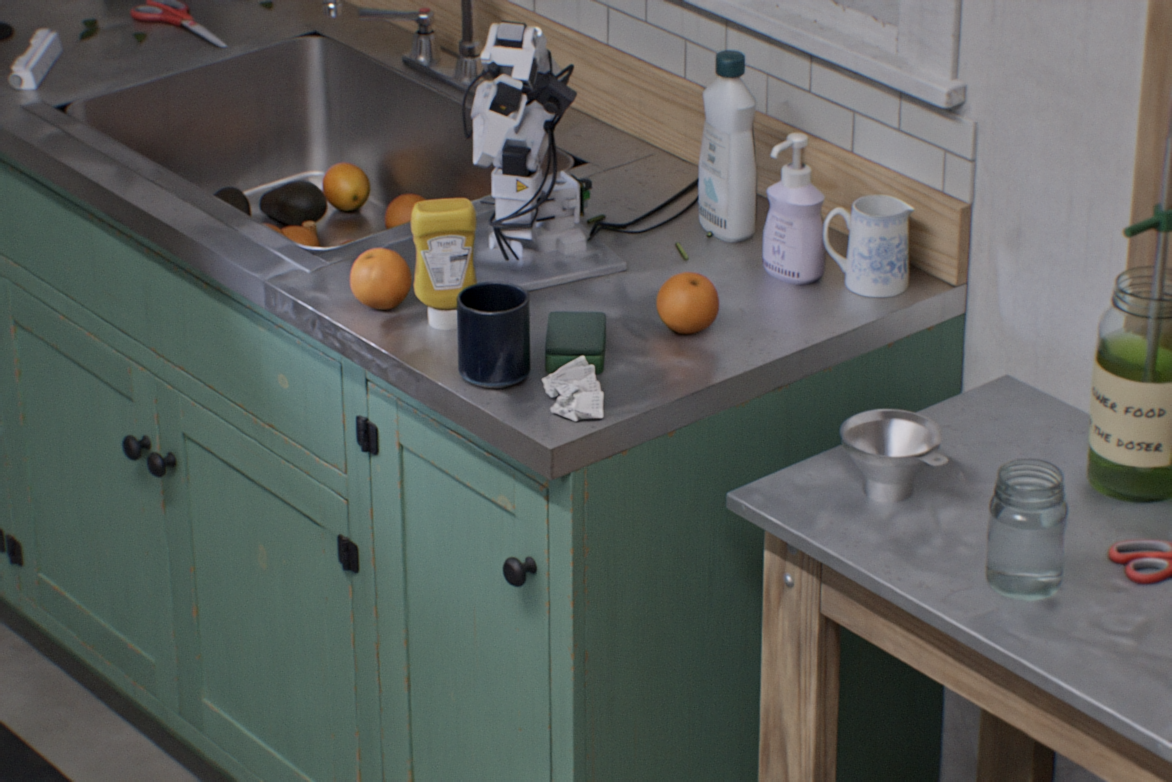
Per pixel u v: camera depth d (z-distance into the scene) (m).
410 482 3.678
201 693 4.261
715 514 3.577
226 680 4.201
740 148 3.764
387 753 3.906
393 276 3.629
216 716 4.244
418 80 4.273
